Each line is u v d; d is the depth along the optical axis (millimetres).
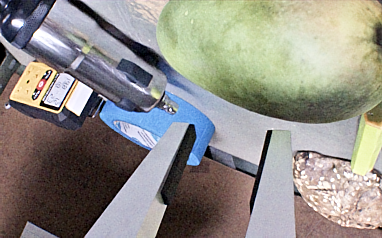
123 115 418
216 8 171
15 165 545
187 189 524
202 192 522
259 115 374
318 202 409
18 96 499
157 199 138
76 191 531
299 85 153
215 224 509
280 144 147
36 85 488
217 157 543
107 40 321
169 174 145
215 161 533
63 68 313
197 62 186
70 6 306
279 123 370
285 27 148
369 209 378
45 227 518
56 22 295
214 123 451
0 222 522
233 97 185
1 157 550
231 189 521
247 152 498
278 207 126
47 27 293
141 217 129
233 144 493
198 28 179
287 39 148
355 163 325
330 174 384
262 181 135
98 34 317
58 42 299
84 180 534
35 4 286
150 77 330
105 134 552
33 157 548
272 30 151
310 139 372
